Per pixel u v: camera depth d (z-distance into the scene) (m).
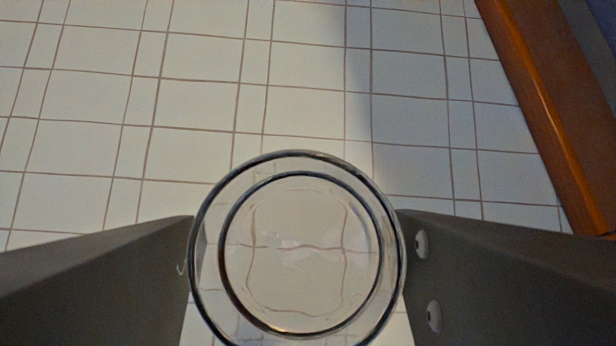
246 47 0.294
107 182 0.258
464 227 0.083
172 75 0.283
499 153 0.284
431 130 0.285
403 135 0.283
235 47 0.293
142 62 0.284
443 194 0.272
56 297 0.051
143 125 0.271
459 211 0.270
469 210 0.270
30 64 0.278
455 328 0.077
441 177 0.276
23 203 0.250
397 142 0.281
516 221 0.270
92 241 0.077
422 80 0.297
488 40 0.311
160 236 0.092
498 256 0.060
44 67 0.278
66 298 0.053
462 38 0.310
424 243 0.092
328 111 0.284
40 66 0.278
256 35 0.297
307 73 0.291
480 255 0.066
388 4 0.314
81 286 0.057
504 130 0.290
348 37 0.303
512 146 0.286
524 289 0.053
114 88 0.277
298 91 0.287
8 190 0.252
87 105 0.272
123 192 0.257
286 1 0.308
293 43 0.298
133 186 0.259
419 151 0.280
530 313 0.052
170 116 0.274
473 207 0.271
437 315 0.085
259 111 0.280
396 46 0.303
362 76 0.294
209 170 0.265
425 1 0.318
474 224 0.087
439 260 0.085
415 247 0.102
